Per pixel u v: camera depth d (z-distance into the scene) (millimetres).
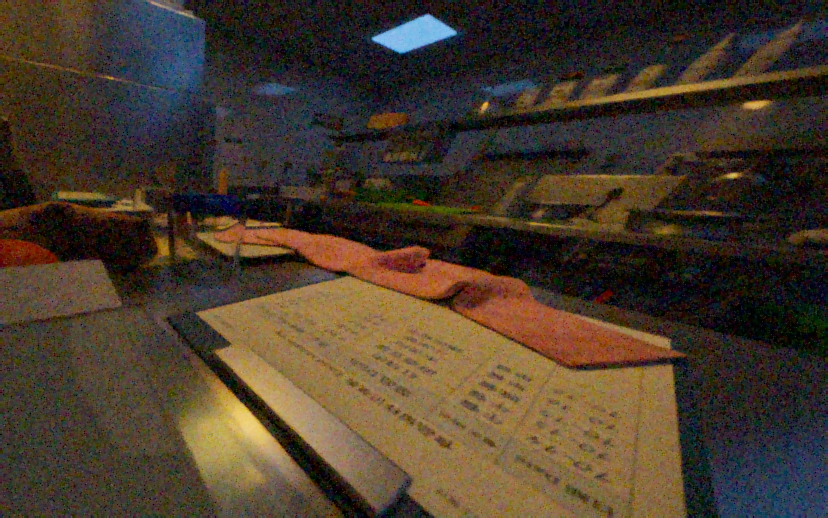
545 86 2960
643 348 172
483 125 1688
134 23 627
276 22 2707
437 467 97
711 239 804
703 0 2139
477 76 3393
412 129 1666
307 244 366
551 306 255
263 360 143
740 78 898
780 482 102
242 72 3257
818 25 1888
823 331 873
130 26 626
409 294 254
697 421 125
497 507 86
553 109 1314
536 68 2983
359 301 235
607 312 248
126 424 50
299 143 4190
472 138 3574
